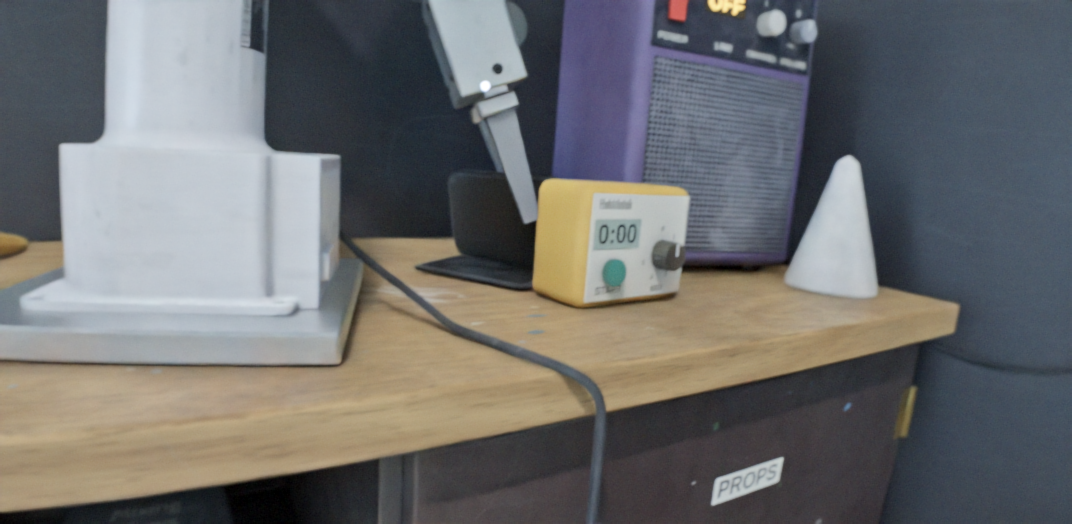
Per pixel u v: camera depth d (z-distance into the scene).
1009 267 0.514
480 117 0.431
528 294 0.419
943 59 0.559
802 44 0.549
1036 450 0.489
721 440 0.378
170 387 0.214
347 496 0.342
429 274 0.461
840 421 0.458
